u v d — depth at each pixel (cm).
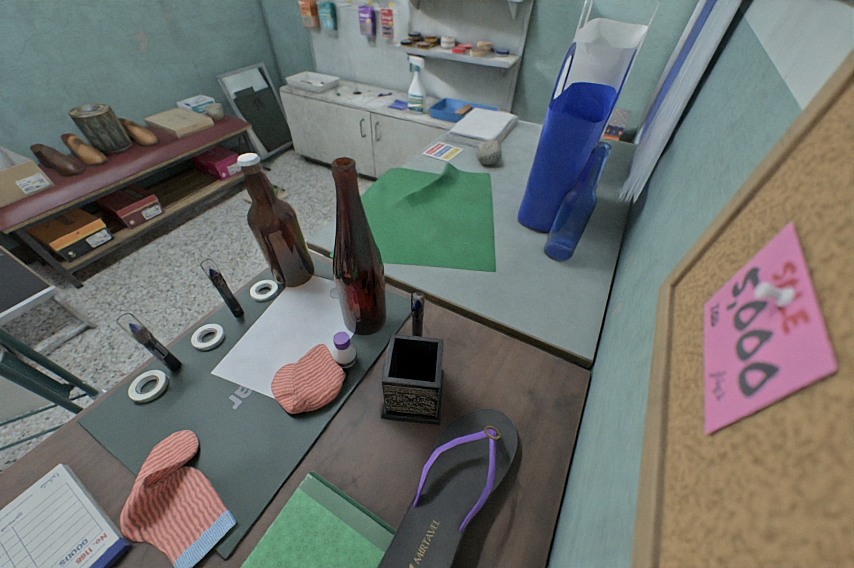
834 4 26.4
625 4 145.0
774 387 13.9
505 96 190.3
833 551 9.6
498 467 40.2
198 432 43.9
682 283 28.1
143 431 43.9
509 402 47.5
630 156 100.7
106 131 161.4
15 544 35.2
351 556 33.8
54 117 166.4
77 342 145.4
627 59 70.7
